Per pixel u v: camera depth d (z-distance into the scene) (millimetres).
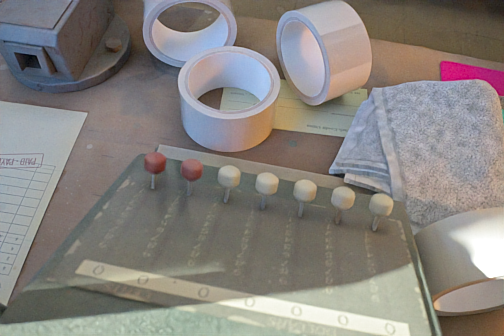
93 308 207
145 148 454
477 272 302
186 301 218
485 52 1885
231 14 468
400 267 264
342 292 238
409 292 245
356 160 411
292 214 300
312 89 493
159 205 288
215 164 402
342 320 220
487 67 546
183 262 243
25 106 475
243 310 218
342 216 306
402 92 440
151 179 315
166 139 461
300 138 470
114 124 468
